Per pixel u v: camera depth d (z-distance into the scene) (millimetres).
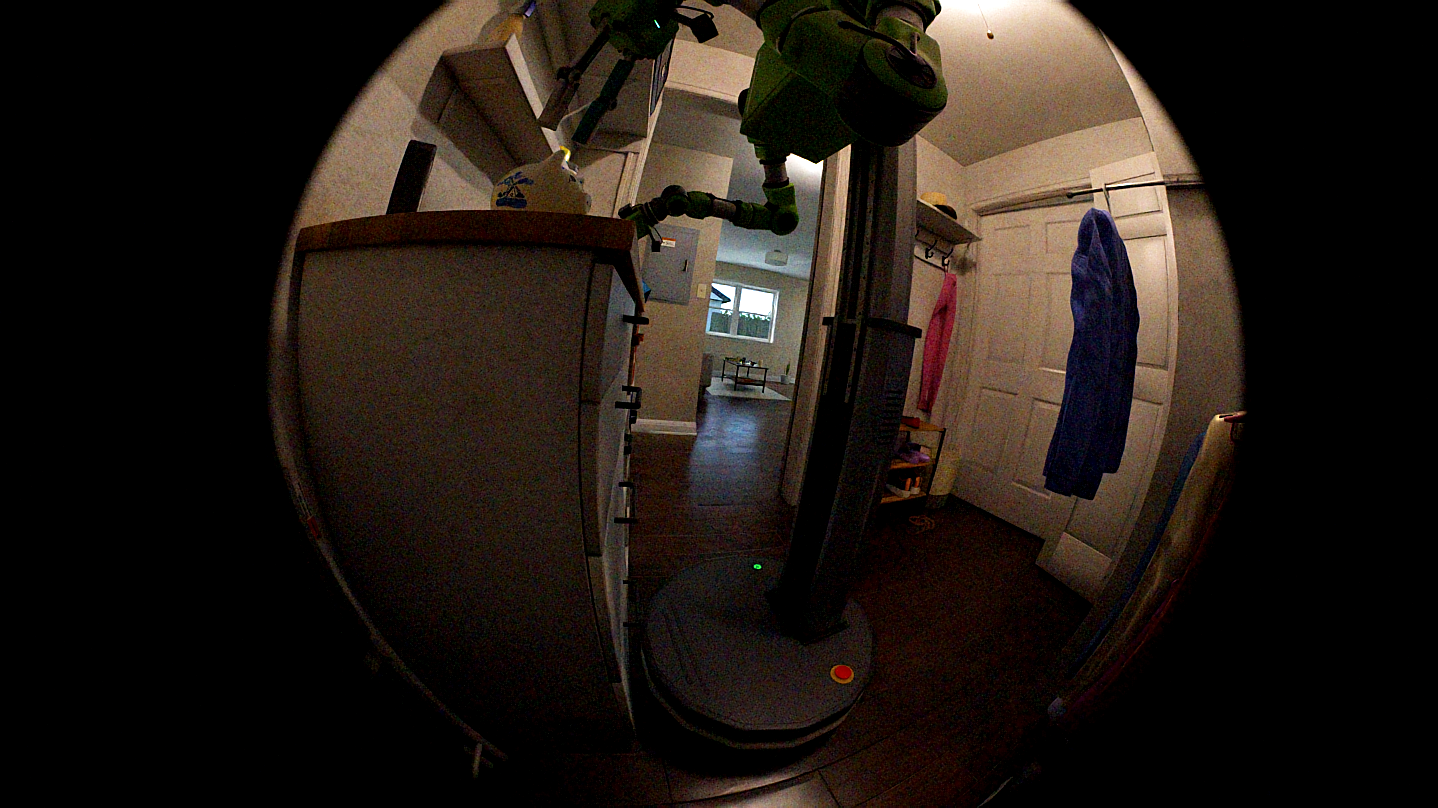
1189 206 195
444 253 184
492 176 515
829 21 166
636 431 2492
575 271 232
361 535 164
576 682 283
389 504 183
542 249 219
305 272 104
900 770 314
